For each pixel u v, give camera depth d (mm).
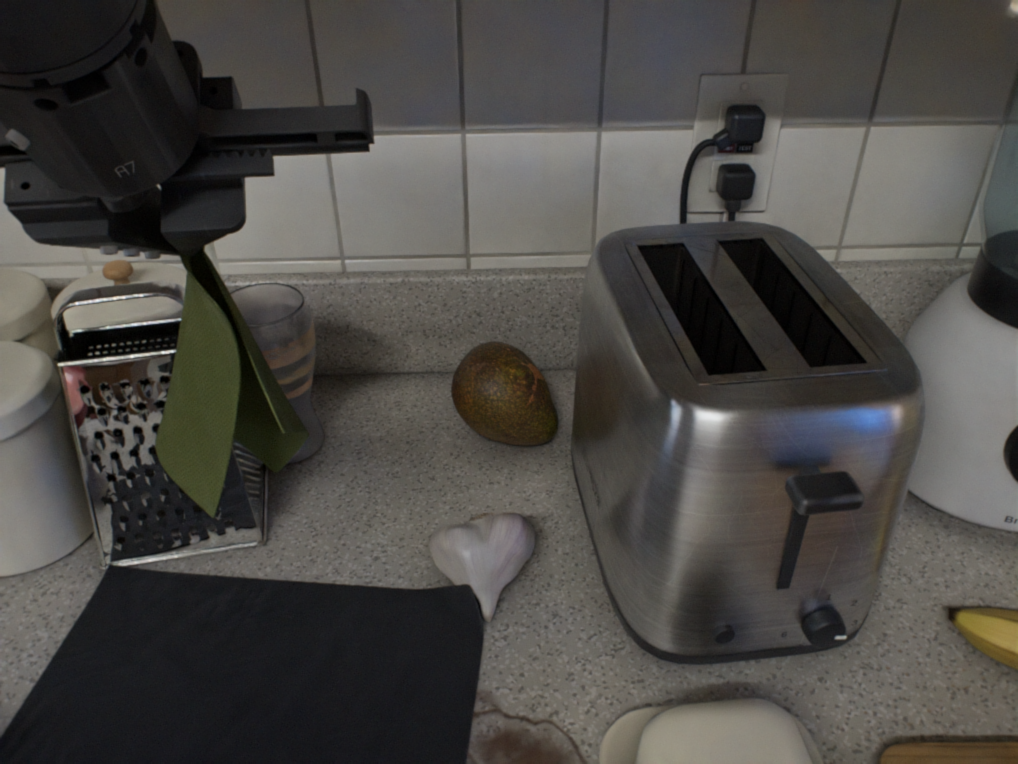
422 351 761
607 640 532
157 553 587
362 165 679
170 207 302
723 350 506
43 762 466
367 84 642
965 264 734
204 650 526
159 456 451
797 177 699
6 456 531
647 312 493
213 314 370
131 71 233
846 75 652
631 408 463
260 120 293
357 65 634
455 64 636
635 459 464
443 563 548
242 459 582
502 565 537
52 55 211
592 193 701
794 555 458
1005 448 561
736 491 431
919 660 519
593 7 616
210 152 294
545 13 617
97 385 526
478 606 555
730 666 516
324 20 614
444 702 495
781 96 654
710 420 417
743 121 637
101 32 215
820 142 683
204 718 488
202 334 391
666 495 445
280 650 526
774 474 427
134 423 542
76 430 536
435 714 488
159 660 520
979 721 485
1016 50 646
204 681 508
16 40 202
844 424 420
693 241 568
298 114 295
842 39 636
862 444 426
